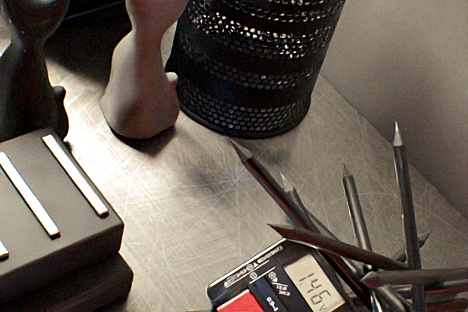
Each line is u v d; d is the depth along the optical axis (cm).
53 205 44.3
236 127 56.8
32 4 45.5
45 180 45.3
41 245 42.5
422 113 58.9
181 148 55.0
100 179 52.0
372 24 59.8
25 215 43.5
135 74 51.8
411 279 42.3
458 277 49.2
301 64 53.4
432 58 56.5
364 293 45.3
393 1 57.5
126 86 52.3
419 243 50.9
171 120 55.1
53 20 46.3
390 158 58.3
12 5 45.1
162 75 52.6
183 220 51.2
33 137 47.1
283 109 56.1
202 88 55.1
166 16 48.9
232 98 54.6
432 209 55.8
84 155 53.0
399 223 54.4
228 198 53.0
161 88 52.7
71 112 55.3
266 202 53.4
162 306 46.9
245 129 56.5
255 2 49.2
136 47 51.1
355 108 64.2
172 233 50.4
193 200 52.4
